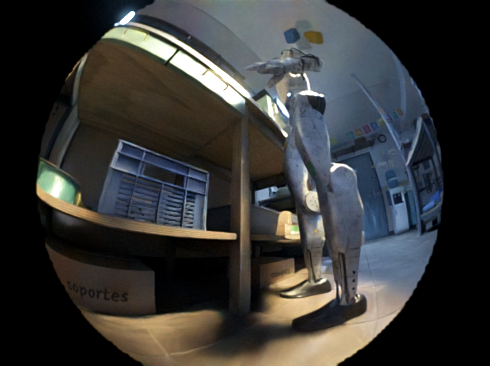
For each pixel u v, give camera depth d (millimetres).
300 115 393
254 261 713
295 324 226
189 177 380
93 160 541
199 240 543
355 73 1591
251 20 1136
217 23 1173
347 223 274
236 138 538
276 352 149
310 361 95
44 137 208
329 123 2851
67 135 376
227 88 473
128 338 112
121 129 562
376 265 554
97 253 309
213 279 706
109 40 152
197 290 511
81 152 486
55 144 331
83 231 436
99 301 162
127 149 279
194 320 272
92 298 149
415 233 956
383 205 2412
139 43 237
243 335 219
